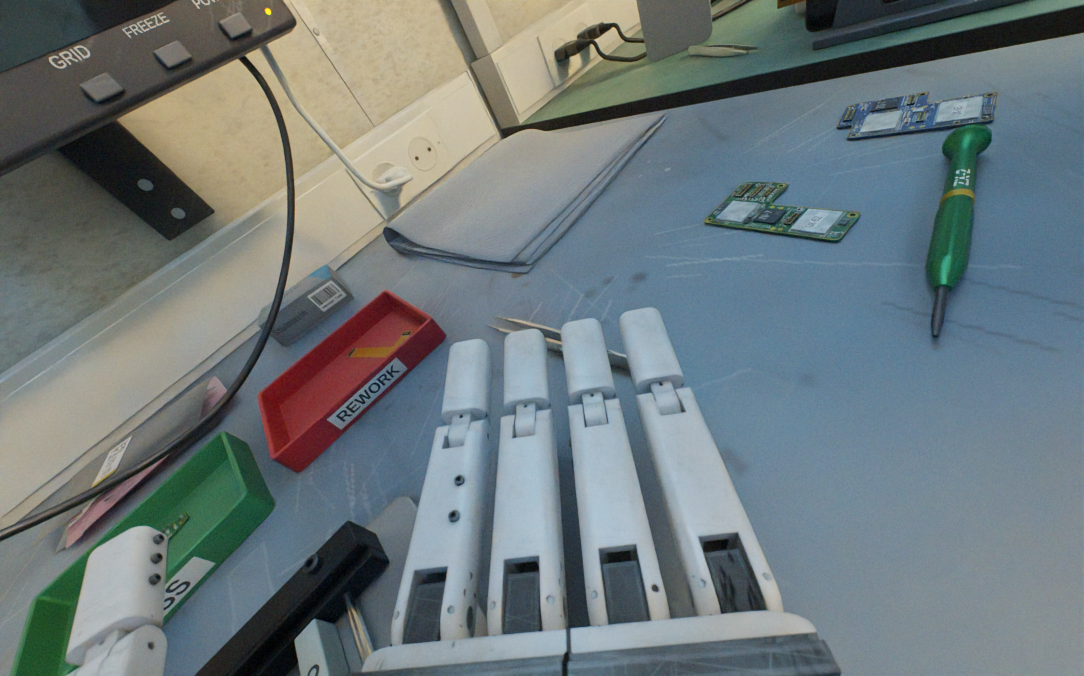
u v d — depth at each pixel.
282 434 0.235
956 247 0.134
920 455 0.106
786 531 0.107
